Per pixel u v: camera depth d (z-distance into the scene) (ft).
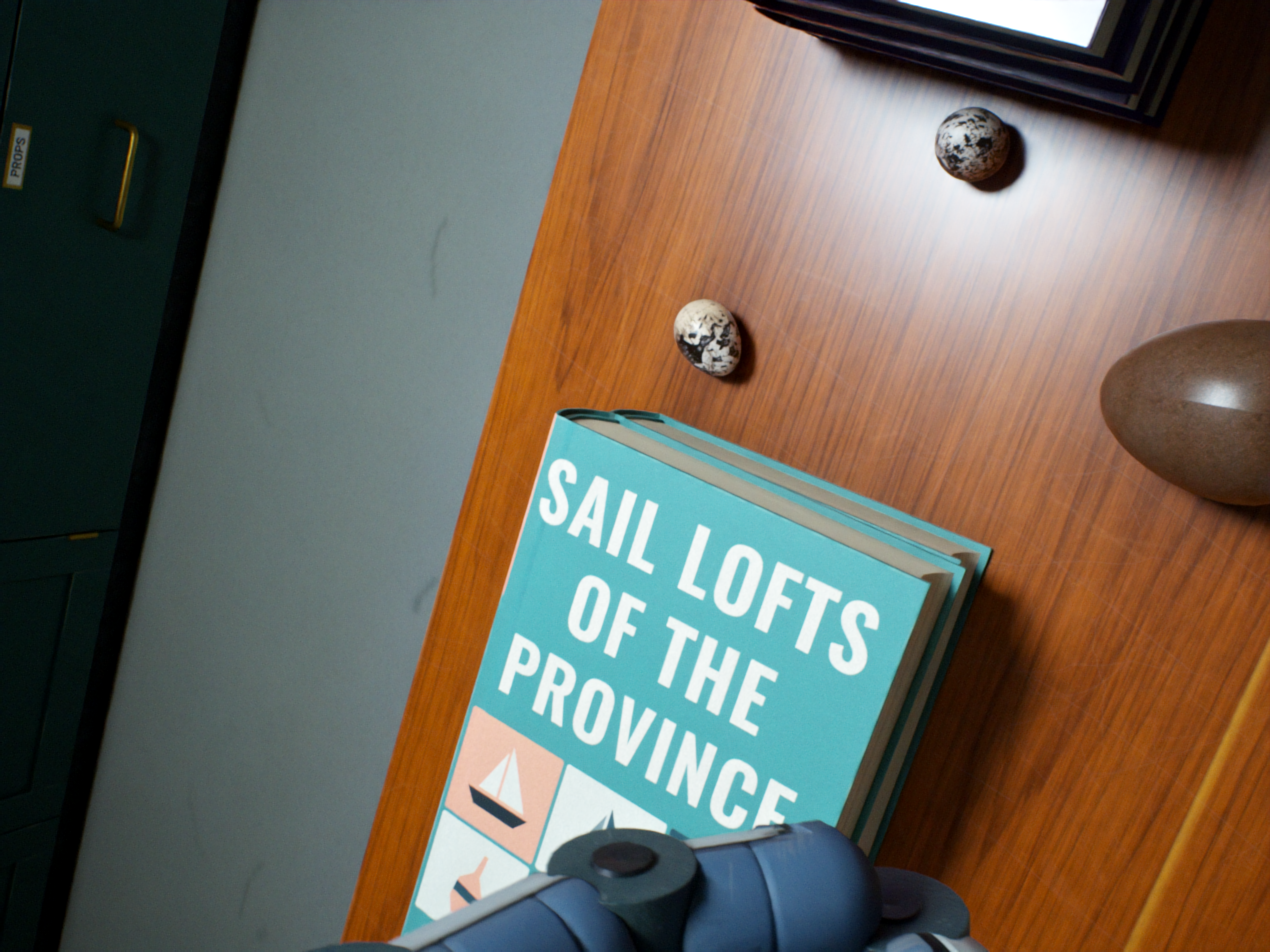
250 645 5.879
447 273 5.116
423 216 5.161
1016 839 1.541
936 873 1.597
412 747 2.050
